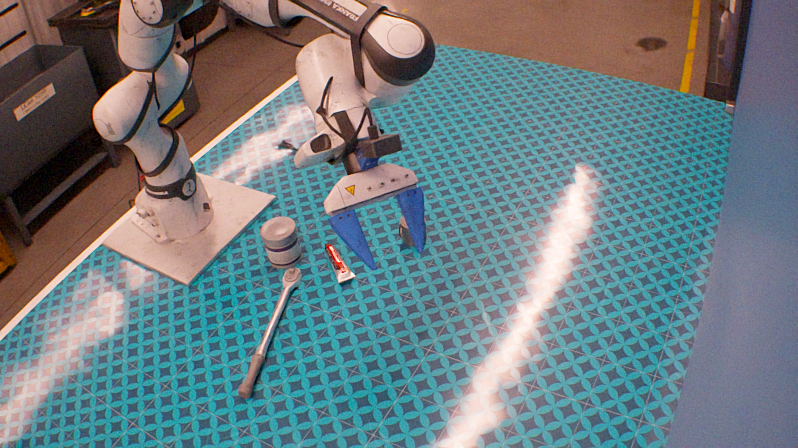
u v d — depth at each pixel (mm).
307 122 1751
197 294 1268
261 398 1057
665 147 1513
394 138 842
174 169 1305
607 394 993
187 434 1005
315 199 1475
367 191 920
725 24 3486
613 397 987
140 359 1141
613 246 1261
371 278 1261
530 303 1169
